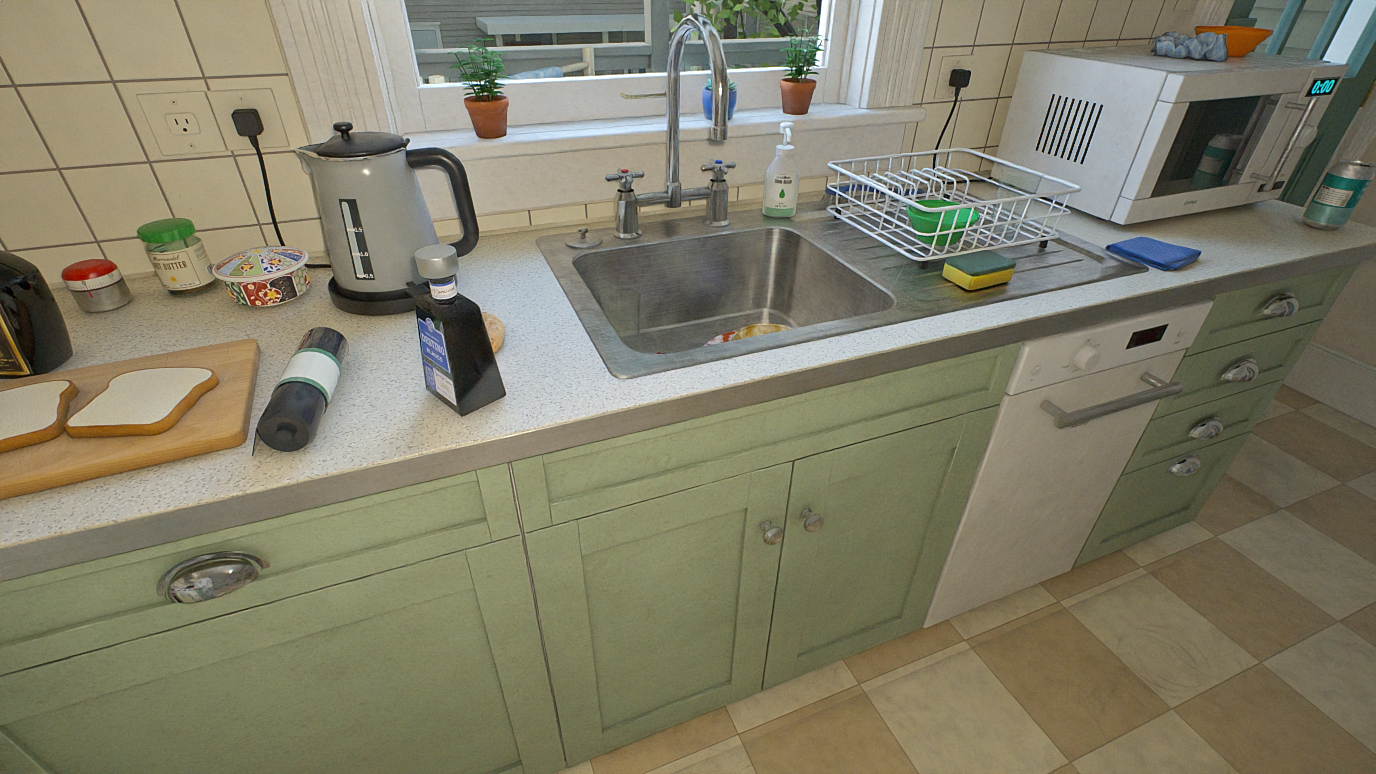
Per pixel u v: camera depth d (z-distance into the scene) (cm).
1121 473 139.5
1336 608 161.0
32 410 66.8
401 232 88.4
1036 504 131.0
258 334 86.6
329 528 71.7
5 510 59.2
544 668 98.6
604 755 129.5
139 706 74.8
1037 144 135.2
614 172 119.9
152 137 92.8
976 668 146.3
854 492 106.3
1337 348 230.4
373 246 87.3
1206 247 117.0
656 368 80.0
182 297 95.5
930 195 140.3
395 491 71.5
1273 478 201.2
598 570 92.5
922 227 108.3
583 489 83.1
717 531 98.1
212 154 96.5
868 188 122.2
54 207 92.8
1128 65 115.7
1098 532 150.9
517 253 110.9
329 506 69.4
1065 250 116.0
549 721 106.6
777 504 98.9
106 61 86.7
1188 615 158.8
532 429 70.4
